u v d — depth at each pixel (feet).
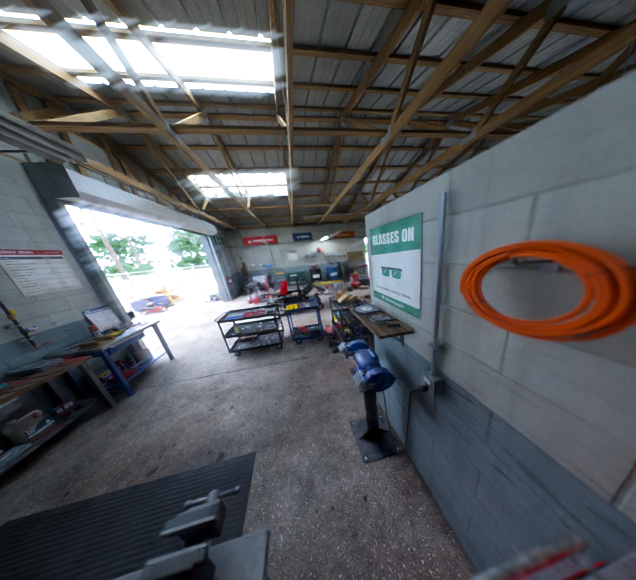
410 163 15.611
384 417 4.732
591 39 6.259
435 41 6.032
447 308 1.972
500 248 1.172
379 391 3.074
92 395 6.448
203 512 1.420
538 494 1.450
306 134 6.358
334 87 7.984
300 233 25.046
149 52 5.388
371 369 3.072
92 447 4.653
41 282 5.759
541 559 0.639
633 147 0.777
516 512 1.672
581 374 1.073
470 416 1.971
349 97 8.941
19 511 3.500
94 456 4.419
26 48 5.383
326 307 14.585
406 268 2.524
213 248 18.314
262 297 20.471
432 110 10.639
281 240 24.849
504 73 7.615
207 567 1.284
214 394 6.122
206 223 16.151
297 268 26.415
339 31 5.520
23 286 5.366
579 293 1.014
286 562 2.635
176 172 13.092
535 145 1.062
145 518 3.231
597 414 1.043
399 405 3.788
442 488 2.826
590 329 0.843
